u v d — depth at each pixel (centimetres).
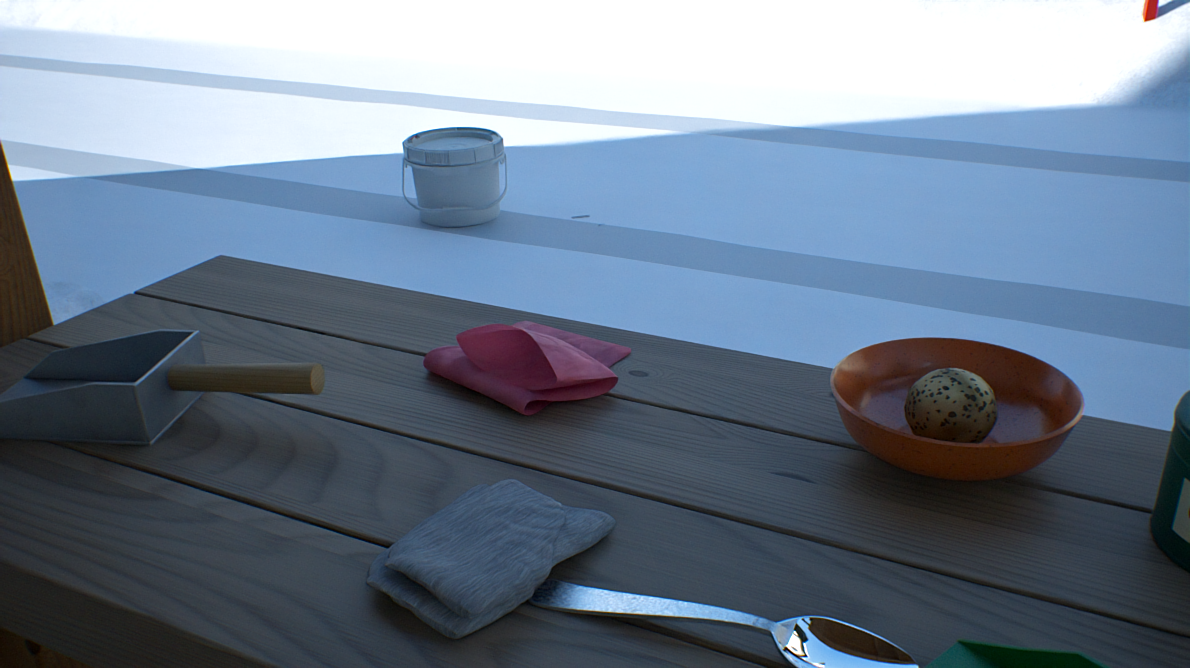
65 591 61.9
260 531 66.1
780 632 54.2
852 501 67.1
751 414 77.3
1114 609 57.3
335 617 58.6
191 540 65.4
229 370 76.8
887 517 65.4
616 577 61.0
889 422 73.7
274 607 59.5
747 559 62.1
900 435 64.7
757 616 55.0
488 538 61.7
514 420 77.5
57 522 67.6
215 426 78.1
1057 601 58.2
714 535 64.3
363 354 88.2
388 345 89.7
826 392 79.9
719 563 61.8
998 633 55.9
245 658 56.0
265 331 92.9
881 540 63.4
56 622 70.7
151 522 67.3
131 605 60.0
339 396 81.7
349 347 89.5
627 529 65.1
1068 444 72.3
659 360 85.6
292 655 56.0
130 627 60.1
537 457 72.9
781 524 65.1
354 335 91.6
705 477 70.0
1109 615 57.1
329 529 66.5
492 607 56.2
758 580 60.4
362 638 57.0
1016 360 74.0
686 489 68.8
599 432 75.6
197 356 81.5
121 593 61.0
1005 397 74.3
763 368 83.8
